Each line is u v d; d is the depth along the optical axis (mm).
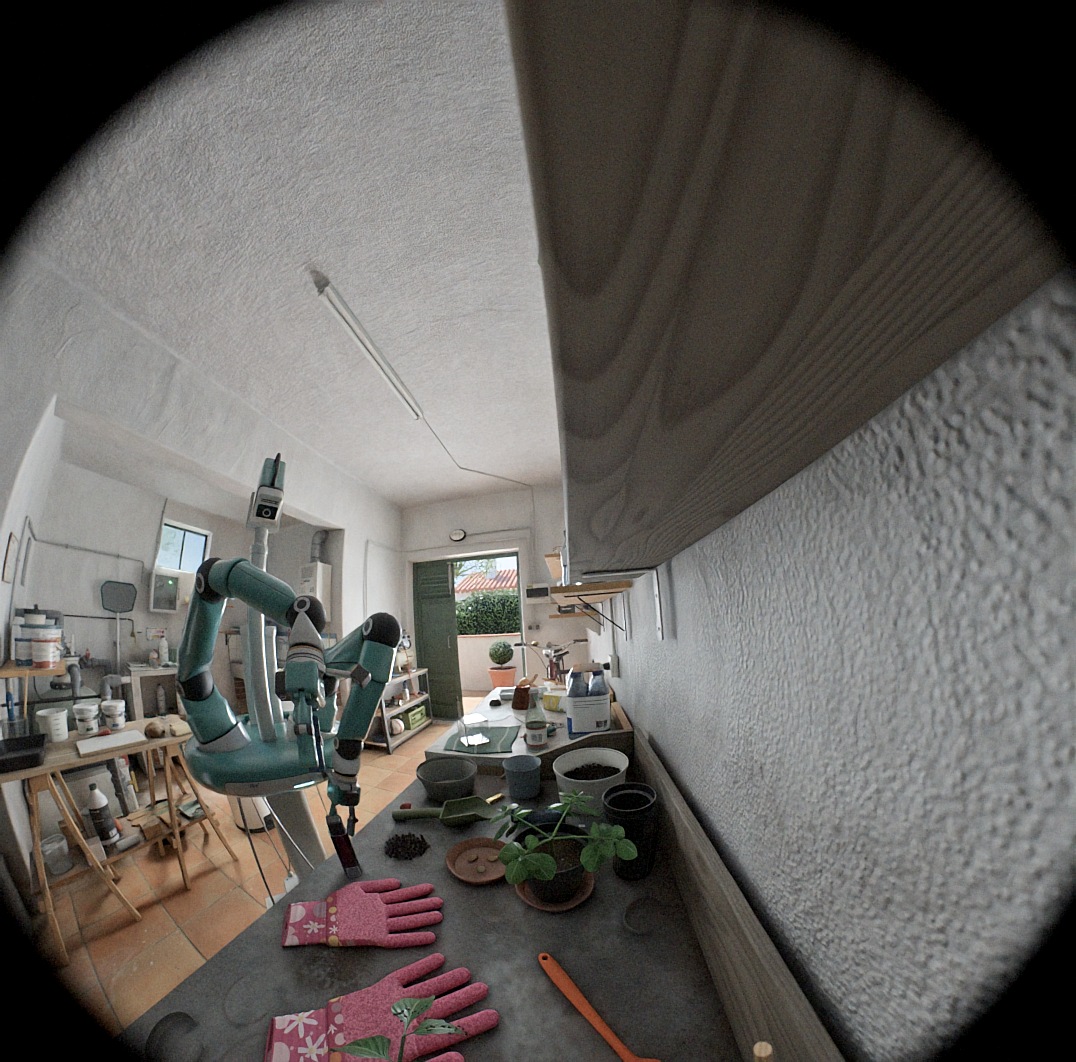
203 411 886
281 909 134
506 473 3170
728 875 154
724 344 60
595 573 525
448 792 521
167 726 556
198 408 844
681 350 67
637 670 775
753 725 213
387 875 268
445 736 865
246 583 345
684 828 262
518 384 1806
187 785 808
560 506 3575
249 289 537
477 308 1128
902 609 71
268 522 2466
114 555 779
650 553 386
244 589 342
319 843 592
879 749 71
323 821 1106
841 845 70
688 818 270
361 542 2888
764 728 194
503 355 1515
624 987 100
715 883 153
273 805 525
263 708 505
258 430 1391
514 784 556
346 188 333
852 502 102
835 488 114
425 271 837
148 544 1117
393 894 224
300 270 590
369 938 140
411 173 359
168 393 611
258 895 417
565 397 94
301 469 1933
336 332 1032
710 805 269
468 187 465
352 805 438
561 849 296
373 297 899
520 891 258
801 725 145
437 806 504
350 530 2696
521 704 1177
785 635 179
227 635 2013
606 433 117
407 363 1442
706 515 230
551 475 3293
